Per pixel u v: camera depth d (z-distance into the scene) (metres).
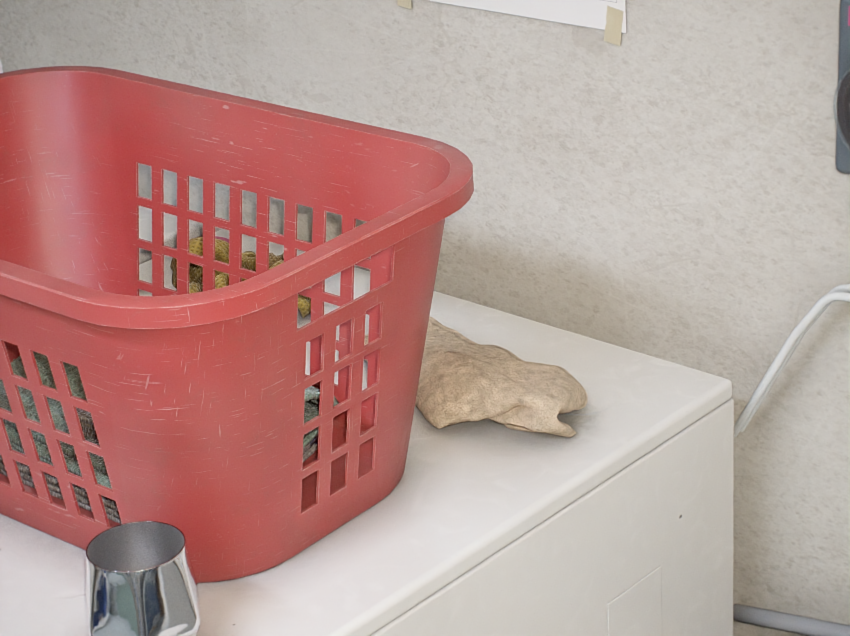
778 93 1.813
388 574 1.591
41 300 1.466
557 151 2.013
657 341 2.012
